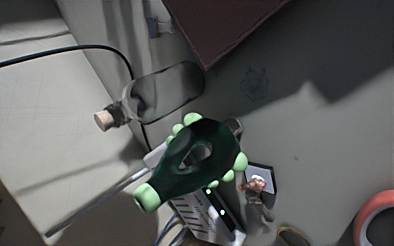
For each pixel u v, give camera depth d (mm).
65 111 338
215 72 183
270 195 209
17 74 312
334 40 113
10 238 270
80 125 347
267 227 238
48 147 315
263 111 167
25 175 292
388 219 139
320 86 129
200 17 150
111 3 242
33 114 313
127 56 274
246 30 131
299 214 193
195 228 318
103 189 346
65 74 350
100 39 304
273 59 142
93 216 329
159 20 200
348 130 130
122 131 385
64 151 326
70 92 349
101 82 382
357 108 121
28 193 290
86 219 323
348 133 131
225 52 149
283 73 141
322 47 119
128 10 226
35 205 292
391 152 120
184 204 302
